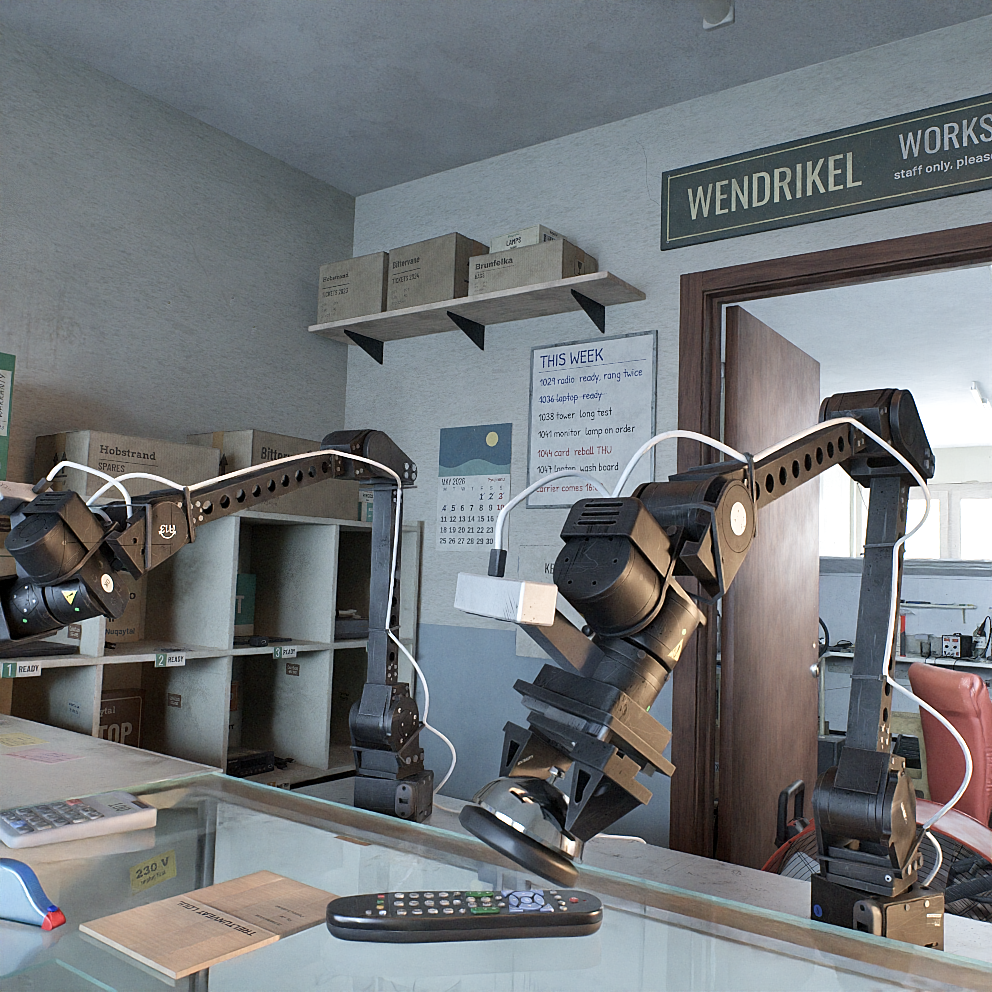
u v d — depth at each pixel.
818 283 2.466
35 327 2.462
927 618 6.561
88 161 2.595
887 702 0.936
